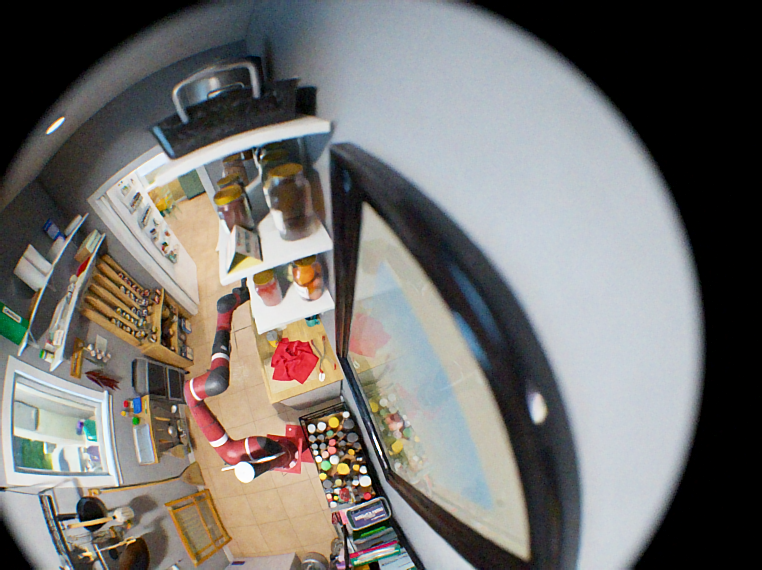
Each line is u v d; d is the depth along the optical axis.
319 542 1.588
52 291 0.542
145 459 1.121
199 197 3.967
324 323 1.359
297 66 0.161
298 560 1.454
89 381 0.874
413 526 0.663
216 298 2.661
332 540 1.550
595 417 0.054
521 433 0.100
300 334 1.456
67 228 0.538
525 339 0.089
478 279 0.104
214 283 2.765
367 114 0.143
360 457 1.199
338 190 0.251
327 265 0.669
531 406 0.080
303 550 1.546
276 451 0.952
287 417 2.093
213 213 3.532
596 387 0.055
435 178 0.128
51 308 0.543
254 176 0.642
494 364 0.118
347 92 0.137
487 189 0.091
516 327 0.092
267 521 1.674
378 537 1.082
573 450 0.062
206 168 1.089
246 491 1.796
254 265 0.443
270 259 0.448
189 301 2.398
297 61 0.147
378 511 1.083
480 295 0.102
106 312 1.151
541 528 0.065
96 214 0.774
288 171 0.317
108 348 1.168
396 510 1.008
